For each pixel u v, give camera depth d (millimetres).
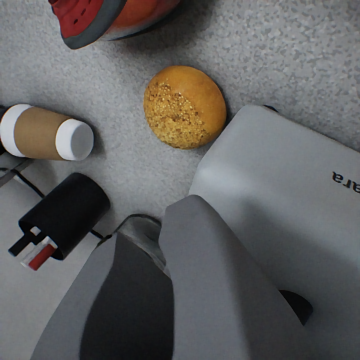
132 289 121
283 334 92
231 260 84
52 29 310
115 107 337
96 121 369
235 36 224
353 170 204
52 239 406
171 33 248
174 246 103
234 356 64
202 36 236
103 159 414
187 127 255
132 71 293
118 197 459
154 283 141
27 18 317
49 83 368
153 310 128
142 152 363
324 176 196
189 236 102
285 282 216
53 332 104
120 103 329
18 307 498
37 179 567
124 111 334
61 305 116
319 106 226
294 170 195
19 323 485
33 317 493
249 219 193
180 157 336
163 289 146
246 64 233
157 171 372
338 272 183
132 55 281
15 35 343
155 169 371
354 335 215
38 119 358
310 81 218
